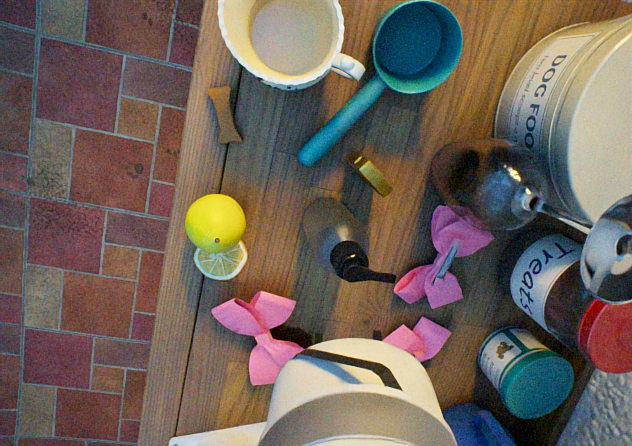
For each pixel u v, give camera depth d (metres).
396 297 0.493
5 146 1.187
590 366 0.510
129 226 1.318
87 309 1.382
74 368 1.442
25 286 1.326
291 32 0.377
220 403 0.501
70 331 1.398
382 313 0.497
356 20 0.390
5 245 1.274
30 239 1.281
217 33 0.375
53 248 1.301
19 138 1.187
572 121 0.334
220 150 0.408
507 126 0.419
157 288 1.397
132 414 1.537
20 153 1.200
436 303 0.487
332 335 0.496
